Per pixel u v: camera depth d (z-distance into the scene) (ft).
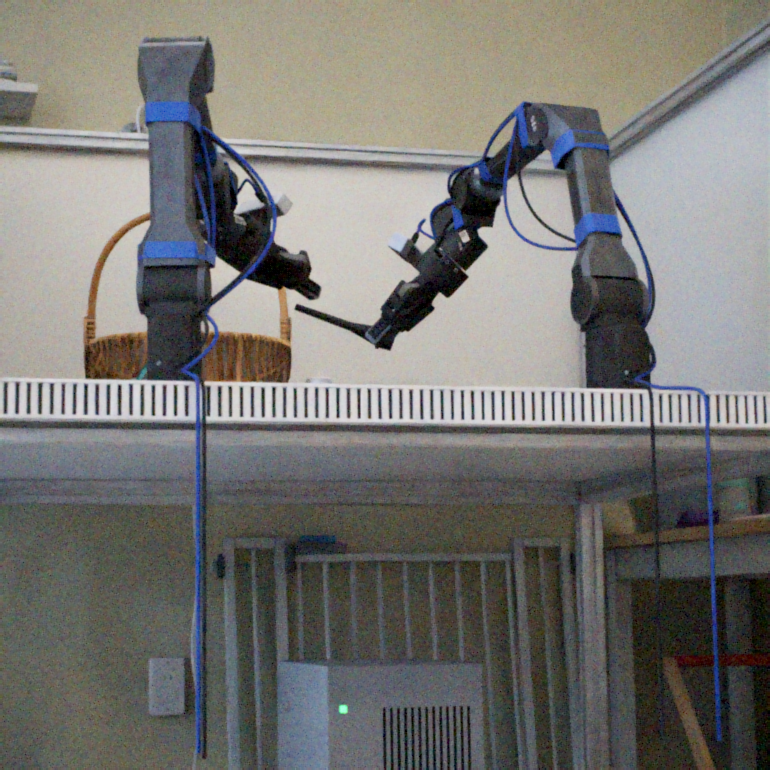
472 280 10.895
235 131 12.547
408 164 10.850
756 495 11.772
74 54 12.291
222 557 11.994
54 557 11.816
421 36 13.040
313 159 10.703
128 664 11.862
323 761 7.808
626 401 6.883
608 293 7.182
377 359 10.680
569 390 6.827
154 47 6.893
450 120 13.020
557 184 11.117
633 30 13.539
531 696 12.376
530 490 10.669
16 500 9.883
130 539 11.972
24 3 12.238
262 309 10.544
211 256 6.859
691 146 9.604
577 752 12.364
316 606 12.273
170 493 10.130
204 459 6.330
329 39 12.835
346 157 10.692
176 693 11.810
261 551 12.214
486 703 12.528
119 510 11.976
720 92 9.252
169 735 11.878
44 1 12.279
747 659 11.945
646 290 7.252
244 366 8.730
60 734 11.680
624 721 12.456
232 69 12.599
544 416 6.802
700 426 6.944
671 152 9.871
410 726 7.830
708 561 11.195
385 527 12.485
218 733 11.972
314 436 6.692
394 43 12.973
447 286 8.555
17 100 11.690
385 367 10.686
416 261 8.624
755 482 11.780
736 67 8.992
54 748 11.658
